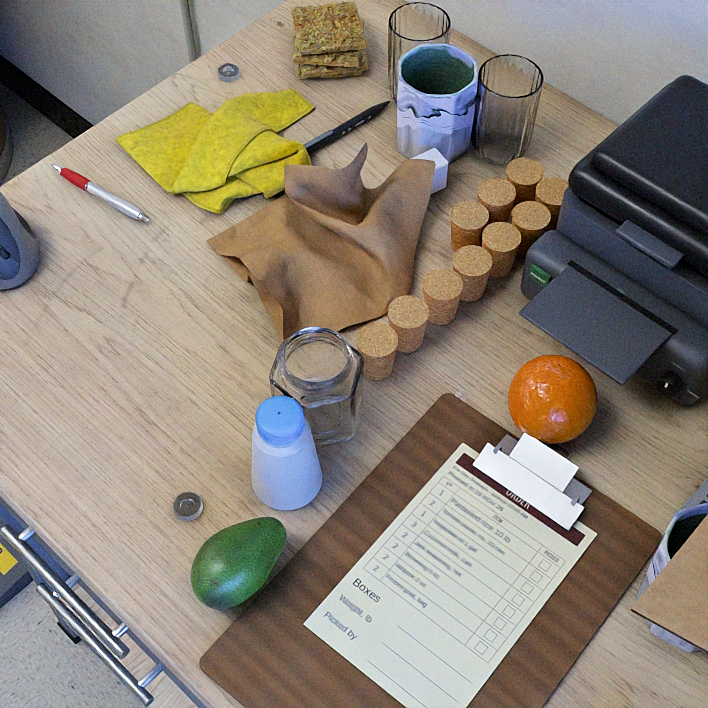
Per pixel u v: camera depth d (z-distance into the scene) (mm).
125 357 1029
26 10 2172
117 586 898
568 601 886
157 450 971
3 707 1698
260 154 1132
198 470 960
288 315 1030
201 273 1087
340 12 1251
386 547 912
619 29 1131
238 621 877
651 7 1085
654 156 947
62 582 1019
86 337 1042
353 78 1249
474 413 988
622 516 929
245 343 1038
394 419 989
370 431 982
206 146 1153
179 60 1849
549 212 1071
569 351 1031
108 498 944
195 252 1102
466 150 1176
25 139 2411
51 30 2147
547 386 919
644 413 991
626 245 965
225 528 878
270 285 1035
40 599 1799
